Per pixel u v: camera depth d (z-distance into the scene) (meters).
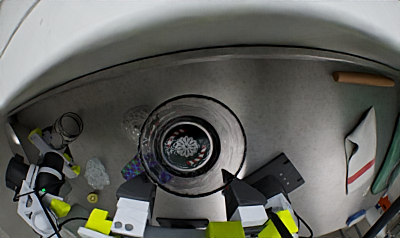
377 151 0.229
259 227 0.097
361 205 0.310
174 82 0.268
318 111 0.239
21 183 0.137
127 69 0.211
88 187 0.460
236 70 0.243
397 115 0.170
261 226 0.102
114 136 0.338
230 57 0.201
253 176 0.307
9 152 0.380
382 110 0.189
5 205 0.264
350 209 0.324
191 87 0.267
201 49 0.187
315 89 0.226
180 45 0.161
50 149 0.235
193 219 0.410
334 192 0.304
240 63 0.237
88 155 0.386
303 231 0.390
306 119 0.250
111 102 0.305
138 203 0.095
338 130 0.242
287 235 0.056
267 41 0.154
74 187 0.493
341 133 0.243
